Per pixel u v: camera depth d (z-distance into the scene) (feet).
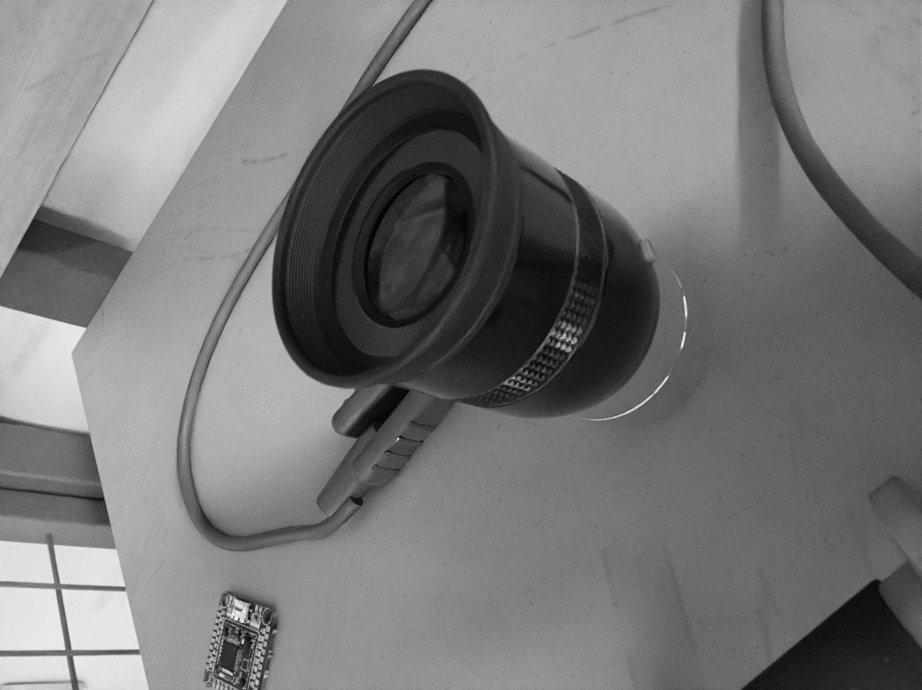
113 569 2.547
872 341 0.683
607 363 0.656
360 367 0.619
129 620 2.742
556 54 0.997
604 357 0.649
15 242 1.490
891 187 0.701
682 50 0.875
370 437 0.989
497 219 0.523
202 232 1.483
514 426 0.910
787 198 0.760
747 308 0.761
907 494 0.517
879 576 0.641
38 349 1.941
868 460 0.664
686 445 0.770
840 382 0.692
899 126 0.708
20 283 1.599
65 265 1.616
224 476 1.263
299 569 1.097
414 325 0.597
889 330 0.676
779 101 0.755
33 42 1.297
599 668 0.778
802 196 0.751
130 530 1.411
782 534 0.695
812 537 0.679
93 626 2.681
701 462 0.756
